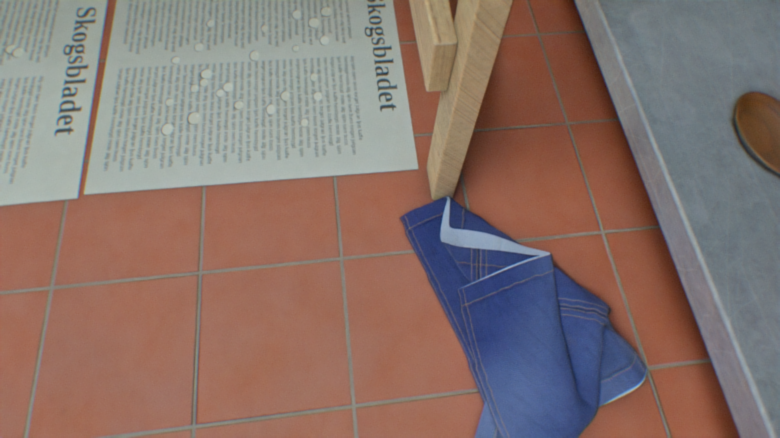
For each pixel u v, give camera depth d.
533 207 0.581
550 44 0.691
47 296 0.511
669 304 0.538
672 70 0.417
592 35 0.460
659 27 0.438
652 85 0.409
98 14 0.675
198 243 0.543
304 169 0.587
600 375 0.492
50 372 0.480
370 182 0.585
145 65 0.642
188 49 0.656
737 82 0.415
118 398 0.473
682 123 0.394
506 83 0.658
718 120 0.397
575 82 0.664
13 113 0.601
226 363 0.491
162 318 0.507
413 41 0.682
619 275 0.550
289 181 0.581
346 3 0.705
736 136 0.391
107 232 0.543
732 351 0.323
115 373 0.482
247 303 0.517
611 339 0.511
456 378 0.495
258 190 0.574
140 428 0.463
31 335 0.494
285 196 0.572
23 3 0.677
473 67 0.389
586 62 0.680
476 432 0.471
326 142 0.604
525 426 0.463
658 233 0.574
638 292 0.542
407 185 0.586
